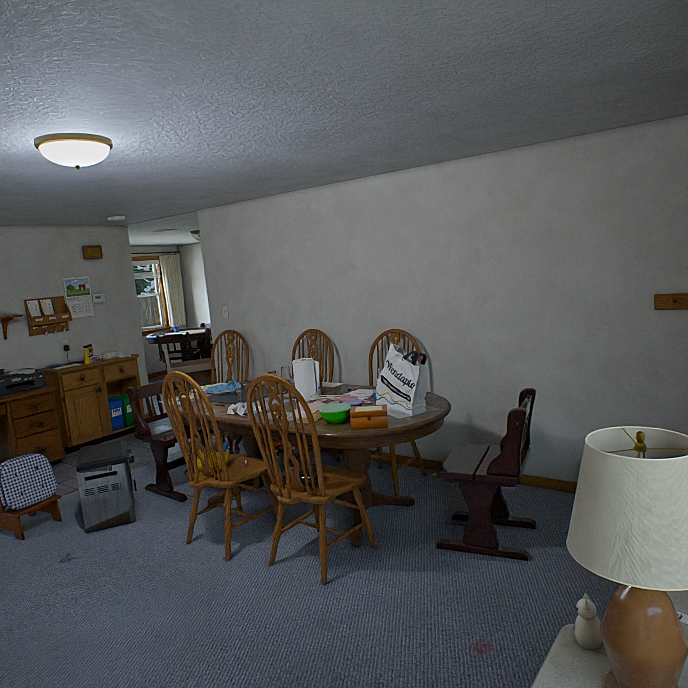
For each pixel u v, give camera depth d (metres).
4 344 5.444
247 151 3.053
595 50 1.920
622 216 3.336
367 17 1.508
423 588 2.830
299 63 1.804
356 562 3.130
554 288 3.635
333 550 3.283
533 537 3.236
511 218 3.727
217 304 5.590
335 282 4.677
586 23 1.677
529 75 2.135
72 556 3.482
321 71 1.896
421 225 4.125
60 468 5.203
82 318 6.061
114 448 4.033
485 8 1.514
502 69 2.037
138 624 2.734
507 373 3.916
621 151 3.285
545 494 3.784
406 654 2.369
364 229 4.424
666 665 1.036
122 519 3.859
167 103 2.099
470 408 4.128
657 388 3.373
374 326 4.516
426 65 1.925
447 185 3.956
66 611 2.896
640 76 2.274
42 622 2.818
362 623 2.597
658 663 1.036
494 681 2.179
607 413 3.565
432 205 4.048
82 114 2.145
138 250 9.379
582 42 1.833
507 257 3.785
